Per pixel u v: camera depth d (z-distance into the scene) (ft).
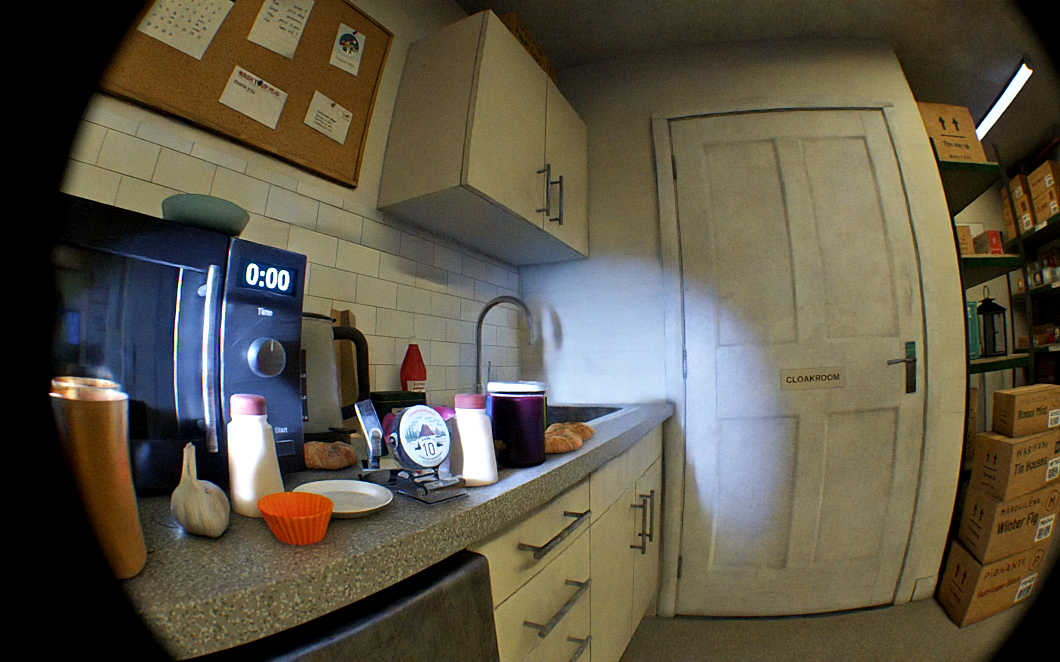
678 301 5.040
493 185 3.409
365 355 2.274
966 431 3.603
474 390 4.359
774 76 4.843
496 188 3.453
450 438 1.530
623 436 2.934
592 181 5.656
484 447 1.595
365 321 3.271
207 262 0.979
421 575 1.109
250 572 0.573
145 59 1.074
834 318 4.405
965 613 2.269
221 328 1.039
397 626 0.864
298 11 2.208
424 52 3.516
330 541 0.854
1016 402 2.664
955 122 4.077
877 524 3.847
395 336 3.604
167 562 0.438
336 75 2.767
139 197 1.340
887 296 4.165
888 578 3.590
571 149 5.094
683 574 4.634
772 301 4.707
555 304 5.658
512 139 3.718
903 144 4.071
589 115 5.791
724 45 5.140
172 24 1.167
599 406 4.755
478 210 3.639
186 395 0.874
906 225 4.078
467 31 3.331
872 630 3.096
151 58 1.120
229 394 1.040
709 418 4.794
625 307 5.312
